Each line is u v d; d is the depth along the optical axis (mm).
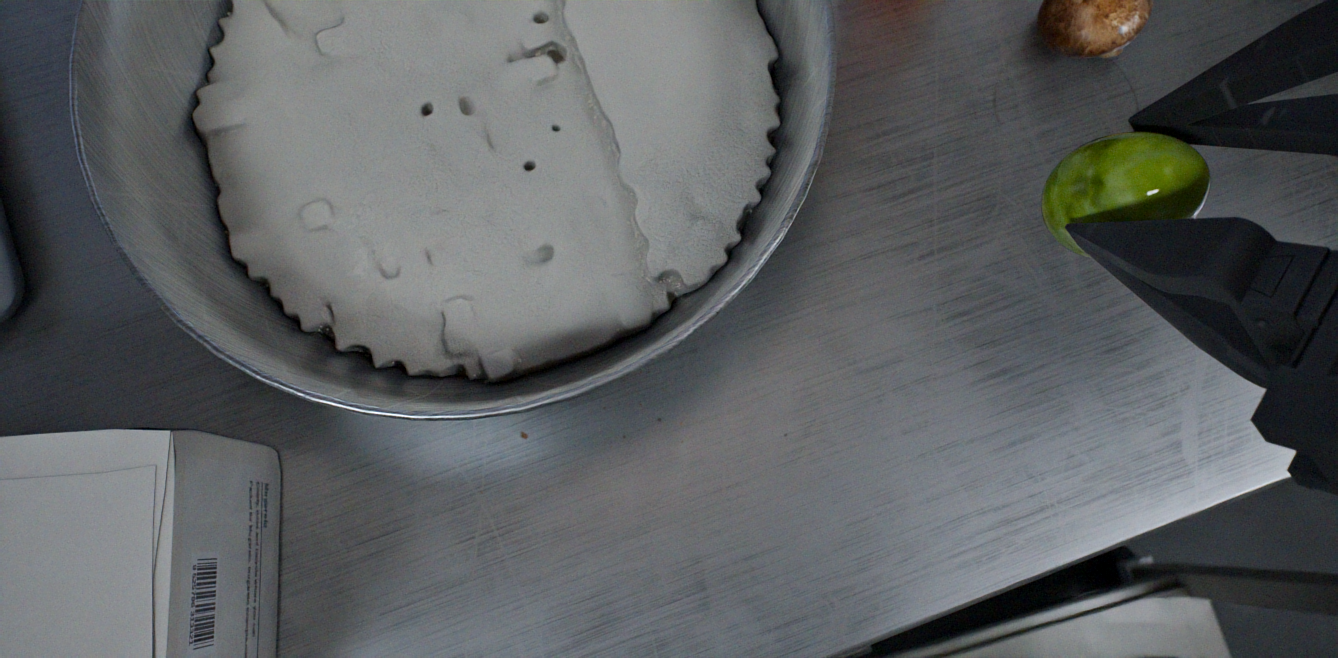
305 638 395
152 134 358
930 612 403
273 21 385
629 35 382
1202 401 425
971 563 407
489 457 412
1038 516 412
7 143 438
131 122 349
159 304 313
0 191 433
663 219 365
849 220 439
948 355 427
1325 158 452
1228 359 266
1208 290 238
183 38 375
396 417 307
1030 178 446
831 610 402
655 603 401
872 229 439
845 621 401
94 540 315
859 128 449
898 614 402
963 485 415
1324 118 280
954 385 424
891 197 442
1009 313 432
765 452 416
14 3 453
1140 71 459
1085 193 306
